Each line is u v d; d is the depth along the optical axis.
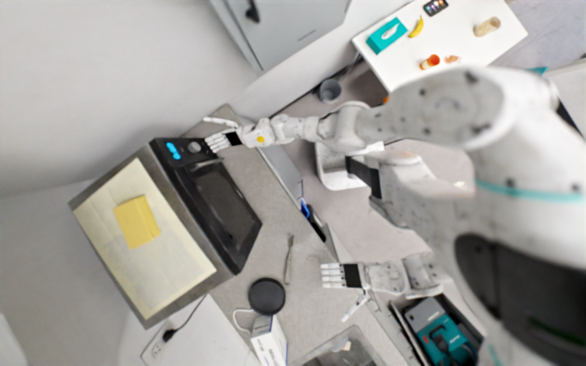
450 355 1.073
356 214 1.615
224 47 0.443
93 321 0.393
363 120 0.382
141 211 0.408
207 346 0.581
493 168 0.162
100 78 0.299
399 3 0.896
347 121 0.414
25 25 0.180
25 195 0.413
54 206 0.454
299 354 0.697
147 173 0.442
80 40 0.230
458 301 1.275
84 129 0.375
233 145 0.674
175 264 0.432
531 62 1.674
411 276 0.440
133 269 0.431
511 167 0.148
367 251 1.601
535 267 0.134
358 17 0.765
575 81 1.395
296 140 1.644
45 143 0.335
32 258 0.367
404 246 1.601
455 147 0.185
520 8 1.699
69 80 0.266
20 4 0.164
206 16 0.331
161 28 0.295
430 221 0.283
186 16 0.305
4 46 0.182
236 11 0.260
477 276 0.183
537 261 0.133
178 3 0.275
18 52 0.195
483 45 0.925
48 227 0.420
